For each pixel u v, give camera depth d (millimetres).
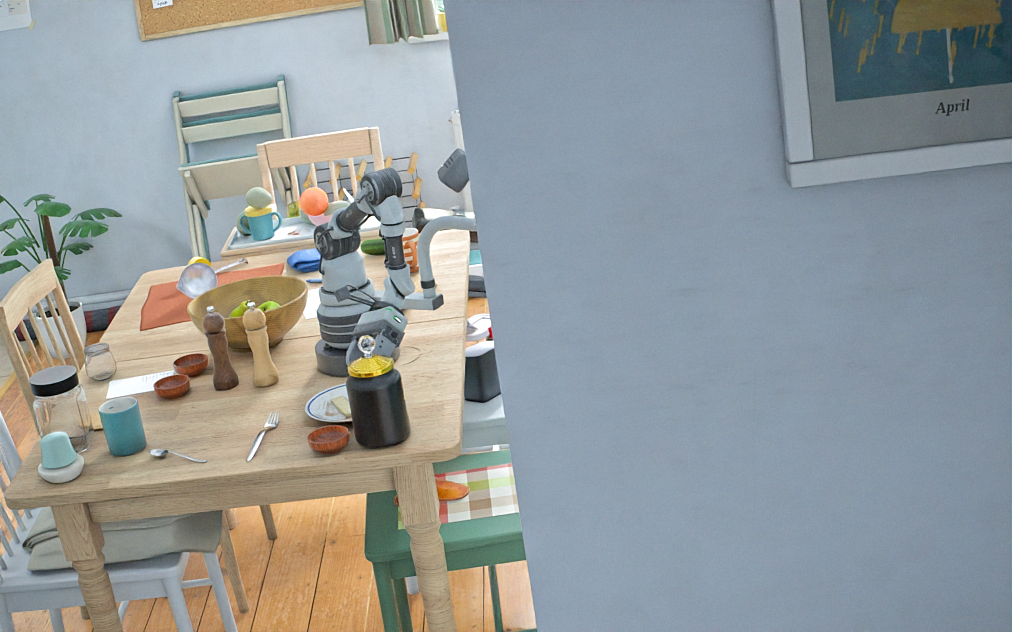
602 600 1573
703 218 1435
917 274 1457
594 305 1462
